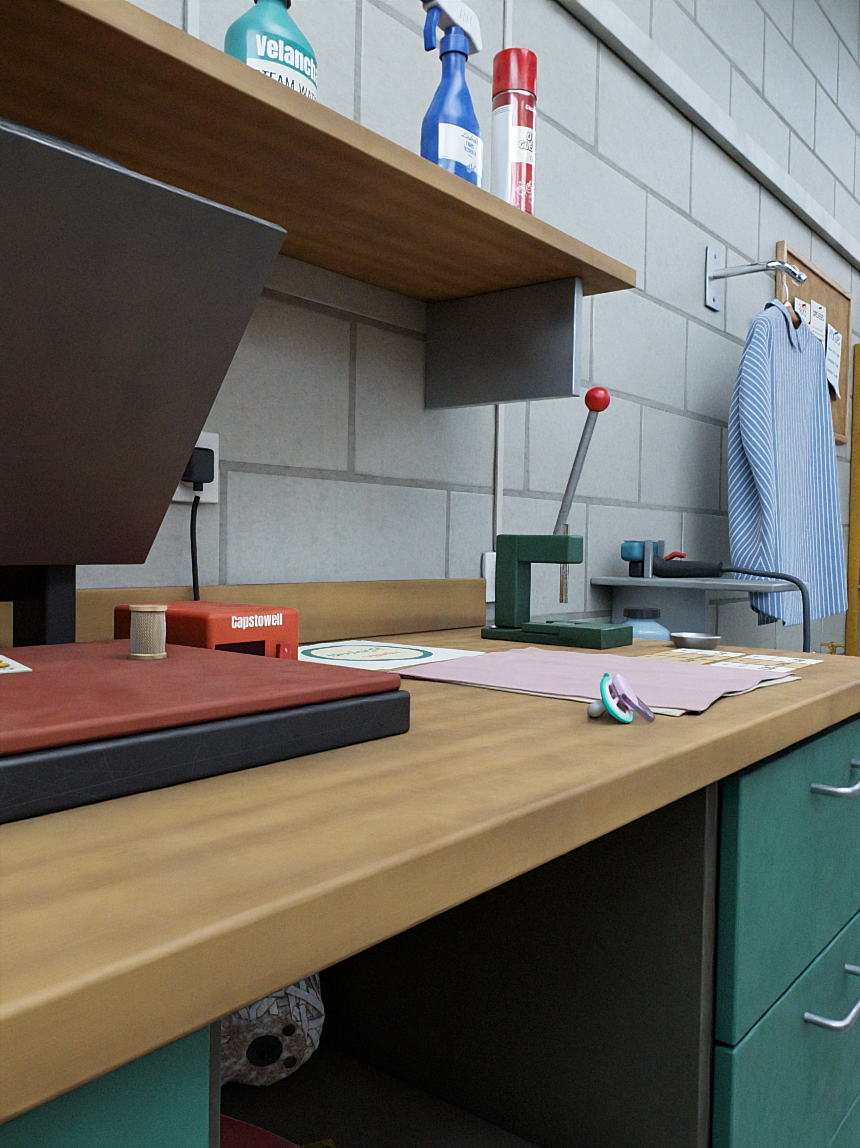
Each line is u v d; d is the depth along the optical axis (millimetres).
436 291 1361
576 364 1279
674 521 2167
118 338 684
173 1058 330
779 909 843
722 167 2321
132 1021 299
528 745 629
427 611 1430
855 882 1046
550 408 1728
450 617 1476
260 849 407
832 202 3033
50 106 799
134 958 301
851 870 1031
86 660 703
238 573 1167
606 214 1868
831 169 3015
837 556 2351
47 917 330
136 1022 300
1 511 711
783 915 852
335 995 1019
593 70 1811
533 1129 862
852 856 1032
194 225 668
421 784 522
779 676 969
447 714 739
